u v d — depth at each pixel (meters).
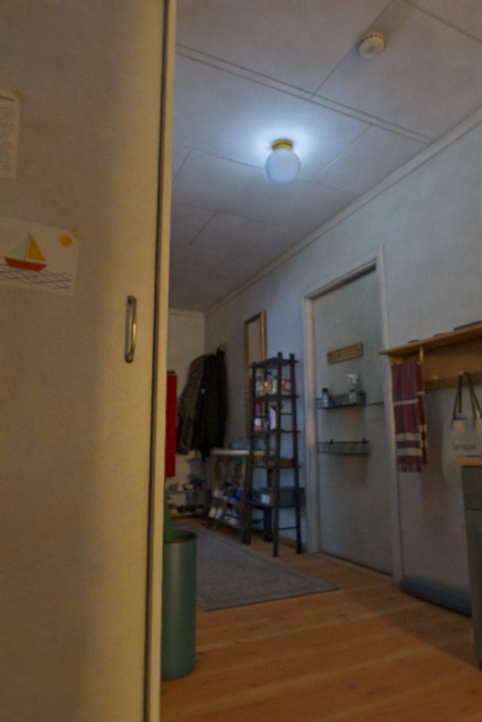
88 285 1.018
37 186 1.005
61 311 0.985
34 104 1.031
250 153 2.649
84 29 1.113
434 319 2.506
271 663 1.670
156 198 1.122
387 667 1.629
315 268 3.618
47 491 0.917
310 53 1.964
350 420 3.198
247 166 2.774
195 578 1.682
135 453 1.003
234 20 1.806
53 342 0.968
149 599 0.954
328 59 1.995
